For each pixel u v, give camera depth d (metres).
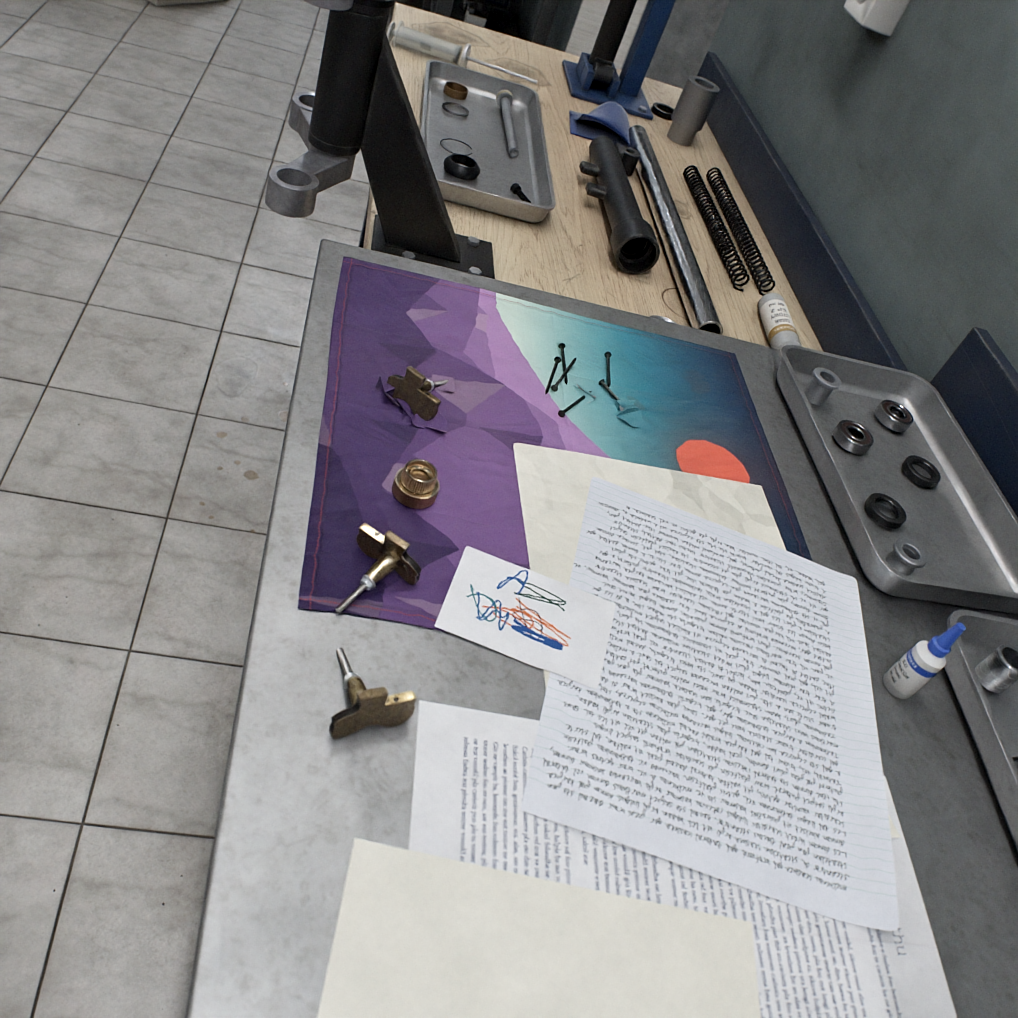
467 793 0.466
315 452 0.606
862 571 0.688
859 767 0.547
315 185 0.852
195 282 2.188
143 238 2.252
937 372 0.972
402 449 0.630
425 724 0.487
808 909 0.474
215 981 0.372
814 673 0.595
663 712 0.537
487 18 3.554
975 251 0.943
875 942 0.472
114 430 1.785
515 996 0.402
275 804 0.433
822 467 0.749
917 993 0.457
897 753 0.570
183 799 1.327
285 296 2.253
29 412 1.753
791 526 0.699
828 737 0.561
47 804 1.263
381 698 0.459
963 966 0.477
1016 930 0.502
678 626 0.588
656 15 1.482
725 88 1.565
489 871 0.439
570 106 1.476
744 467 0.735
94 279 2.087
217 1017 0.363
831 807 0.523
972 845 0.536
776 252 1.294
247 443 1.866
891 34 1.155
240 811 0.426
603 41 1.512
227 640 1.534
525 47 1.622
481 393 0.700
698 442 0.740
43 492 1.632
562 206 1.204
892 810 0.536
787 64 1.430
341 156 0.910
